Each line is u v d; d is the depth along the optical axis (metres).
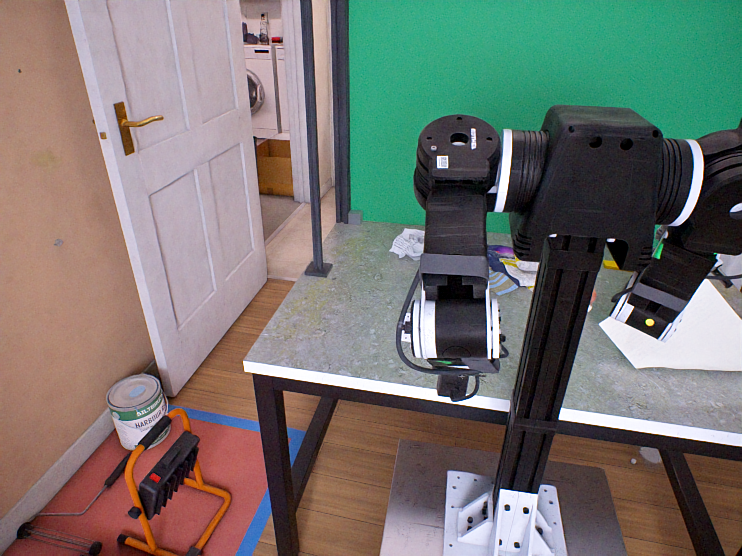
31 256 1.357
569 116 0.537
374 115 1.436
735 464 1.656
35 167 1.335
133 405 1.598
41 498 1.475
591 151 0.514
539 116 1.347
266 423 1.079
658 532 1.442
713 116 1.261
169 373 1.842
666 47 1.211
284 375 0.985
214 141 1.970
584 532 0.938
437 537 0.928
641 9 1.184
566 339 0.673
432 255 0.488
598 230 0.553
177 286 1.854
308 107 1.096
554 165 0.528
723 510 1.506
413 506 0.984
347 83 1.393
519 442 0.779
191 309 1.970
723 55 1.194
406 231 1.463
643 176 0.516
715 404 0.895
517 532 0.858
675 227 0.602
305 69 1.057
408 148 1.462
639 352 0.979
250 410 1.851
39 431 1.454
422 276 0.492
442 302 0.478
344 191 1.526
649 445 0.897
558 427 0.920
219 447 1.698
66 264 1.479
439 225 0.518
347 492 1.551
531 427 0.745
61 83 1.382
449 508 0.969
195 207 1.914
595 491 1.017
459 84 1.349
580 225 0.553
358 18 1.321
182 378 1.935
